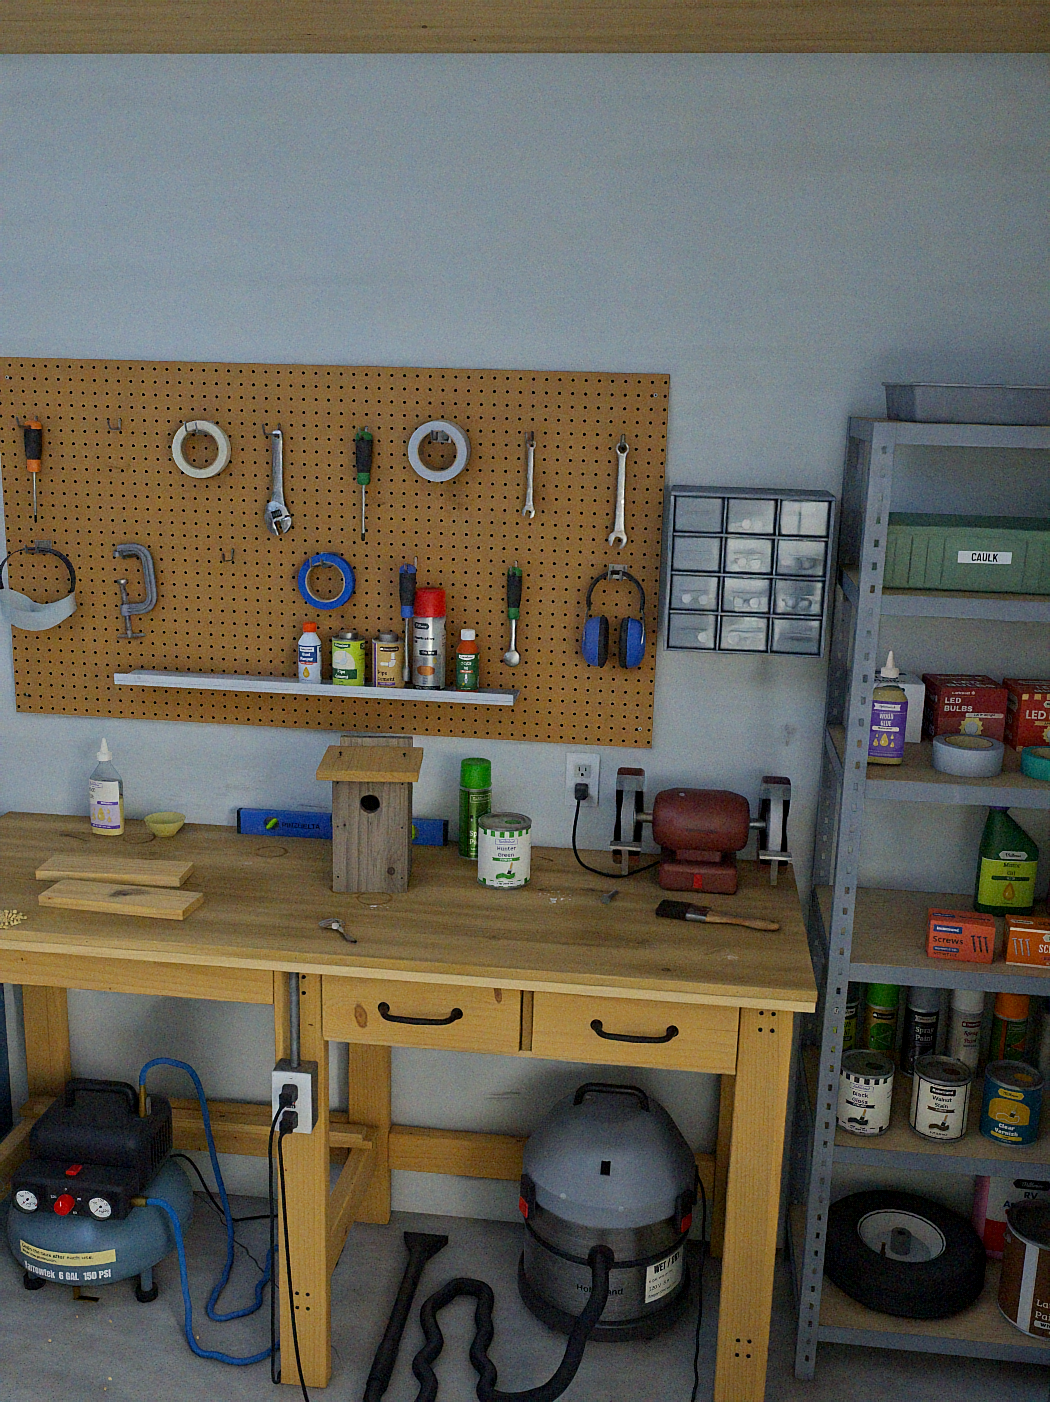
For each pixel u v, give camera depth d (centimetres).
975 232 247.3
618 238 255.2
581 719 274.7
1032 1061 272.4
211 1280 282.7
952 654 264.8
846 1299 263.8
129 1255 267.3
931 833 273.4
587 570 267.8
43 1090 305.9
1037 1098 247.1
